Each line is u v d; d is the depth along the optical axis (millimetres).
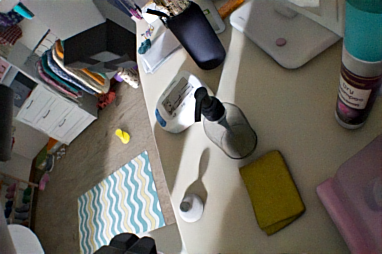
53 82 1601
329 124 252
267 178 258
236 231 257
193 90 362
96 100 2415
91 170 1820
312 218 212
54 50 1491
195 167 343
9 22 1141
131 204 1352
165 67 539
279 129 293
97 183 1678
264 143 296
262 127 310
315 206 217
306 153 254
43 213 2035
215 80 414
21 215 2052
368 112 191
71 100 1859
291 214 218
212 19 447
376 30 102
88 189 1708
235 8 502
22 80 1719
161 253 367
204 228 283
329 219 200
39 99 1775
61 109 1967
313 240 199
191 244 280
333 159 230
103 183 1626
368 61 129
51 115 1970
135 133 1697
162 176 1329
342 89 187
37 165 2502
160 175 1342
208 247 265
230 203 281
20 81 1687
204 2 415
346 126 228
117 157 1684
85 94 2264
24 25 1515
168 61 546
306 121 274
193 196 310
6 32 1259
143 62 604
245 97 354
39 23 1573
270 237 229
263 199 247
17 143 2521
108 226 1370
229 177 302
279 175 250
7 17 1123
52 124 2061
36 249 203
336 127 244
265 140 298
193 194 314
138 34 780
